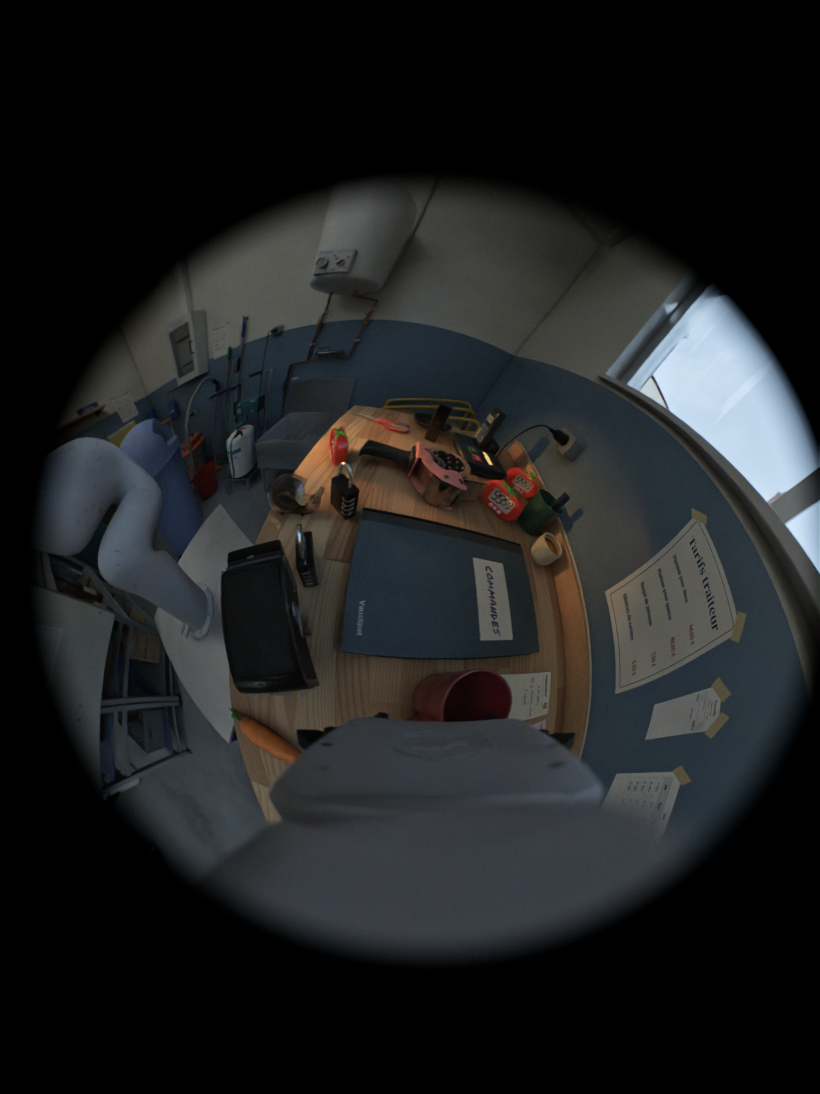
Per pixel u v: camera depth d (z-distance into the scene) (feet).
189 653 0.492
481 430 1.676
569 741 0.223
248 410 1.917
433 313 1.171
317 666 0.724
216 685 0.559
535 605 1.275
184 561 0.698
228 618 0.378
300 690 0.441
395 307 0.925
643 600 0.711
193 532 2.156
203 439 1.718
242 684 0.318
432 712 0.583
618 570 0.946
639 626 0.700
